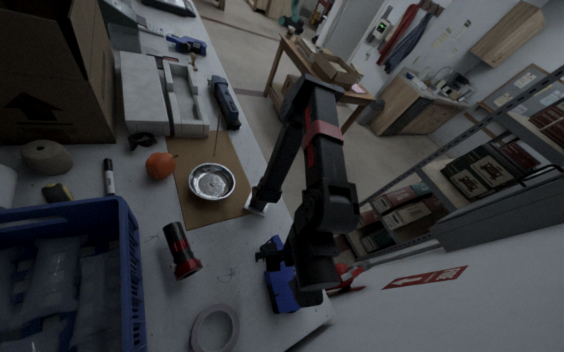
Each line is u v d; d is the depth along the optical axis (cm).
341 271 85.1
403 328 36.8
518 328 24.8
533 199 55.6
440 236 76.7
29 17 32.6
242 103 253.9
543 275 33.4
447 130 437.0
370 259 162.4
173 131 71.5
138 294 40.2
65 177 49.8
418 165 121.4
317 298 31.3
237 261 53.9
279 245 57.8
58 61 39.1
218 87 84.6
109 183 51.4
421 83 293.4
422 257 86.1
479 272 45.7
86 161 54.0
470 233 68.7
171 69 85.5
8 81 39.1
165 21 117.5
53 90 43.1
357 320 50.2
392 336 35.8
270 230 63.3
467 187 118.8
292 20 532.1
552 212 53.1
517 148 157.5
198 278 48.1
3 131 46.0
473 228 67.8
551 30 307.6
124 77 68.3
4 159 47.1
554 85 311.5
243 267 53.6
